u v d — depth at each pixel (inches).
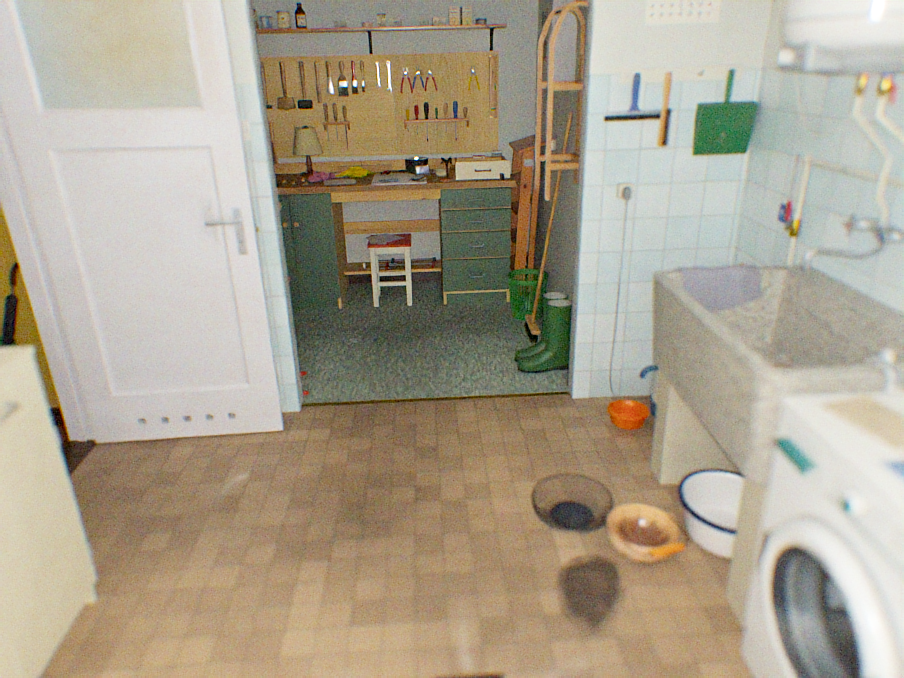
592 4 106.75
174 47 98.51
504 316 175.36
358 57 179.87
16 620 69.30
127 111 100.80
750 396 69.51
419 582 87.47
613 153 114.60
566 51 163.69
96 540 97.21
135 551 94.73
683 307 85.77
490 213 174.90
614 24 106.88
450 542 94.42
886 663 49.24
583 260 121.72
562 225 158.06
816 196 96.68
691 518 91.79
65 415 120.76
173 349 116.12
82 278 109.67
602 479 107.42
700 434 102.44
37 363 124.25
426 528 97.33
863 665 50.69
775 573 63.62
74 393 118.94
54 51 97.53
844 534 55.42
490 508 101.23
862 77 73.75
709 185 117.57
